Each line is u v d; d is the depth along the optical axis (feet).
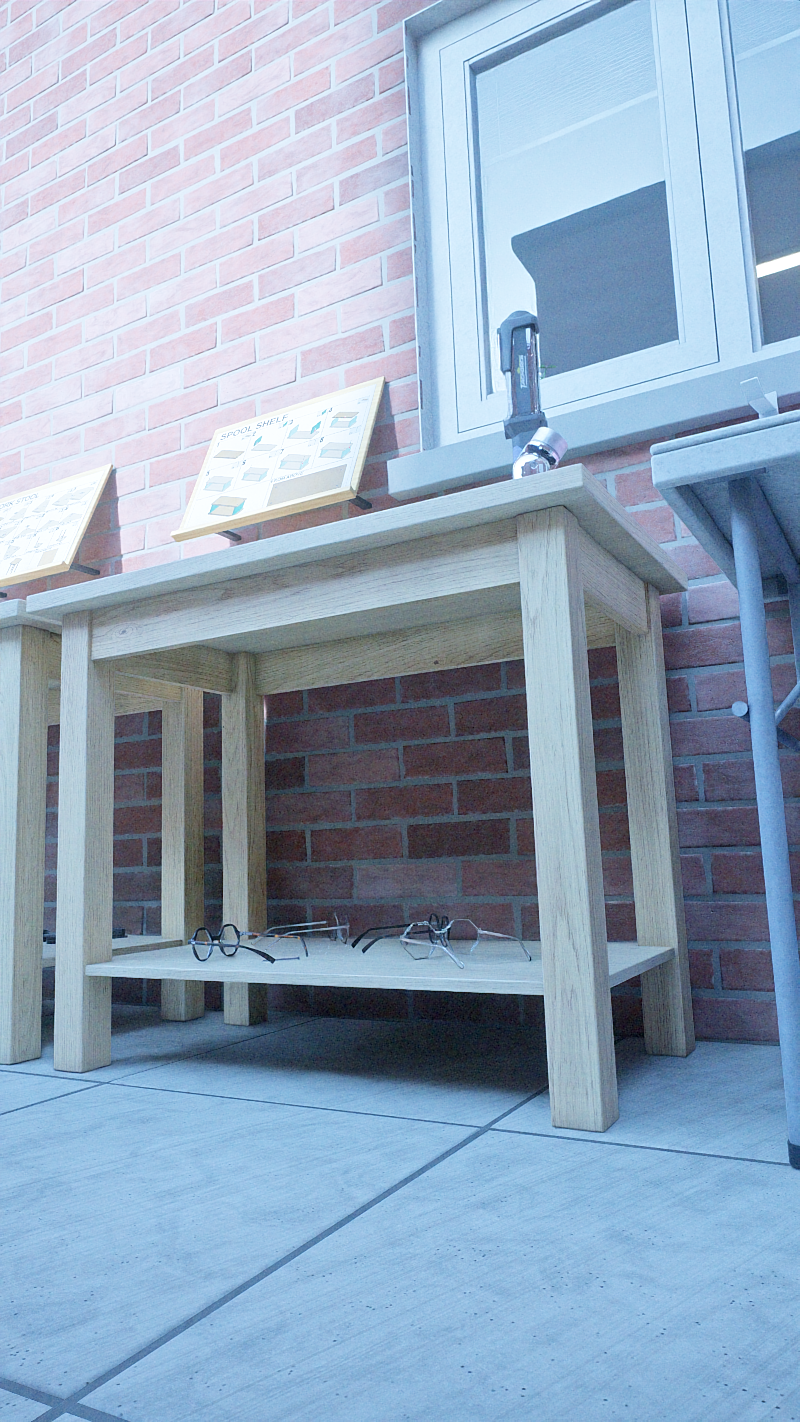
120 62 8.195
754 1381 1.817
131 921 6.976
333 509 6.502
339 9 7.006
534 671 3.750
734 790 4.981
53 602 5.013
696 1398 1.768
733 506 3.311
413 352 6.326
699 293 5.571
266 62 7.323
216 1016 6.311
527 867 5.506
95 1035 4.805
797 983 3.042
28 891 5.174
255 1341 2.033
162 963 4.741
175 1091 4.302
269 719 6.571
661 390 5.297
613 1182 2.926
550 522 3.791
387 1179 3.019
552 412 5.954
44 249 8.414
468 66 6.597
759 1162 3.070
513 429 4.518
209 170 7.500
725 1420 1.697
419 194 6.603
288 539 4.276
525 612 3.799
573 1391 1.804
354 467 5.986
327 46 7.029
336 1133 3.541
